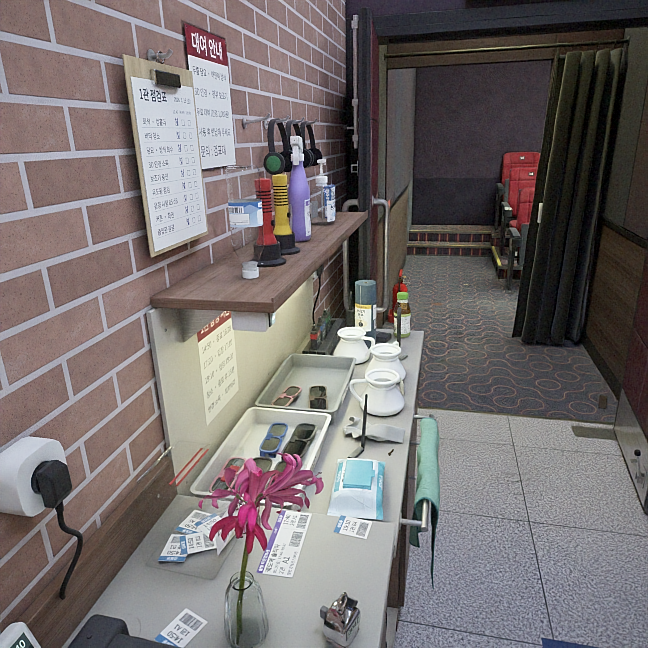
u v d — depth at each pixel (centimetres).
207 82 109.7
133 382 89.3
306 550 87.8
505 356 396.5
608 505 236.2
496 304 517.1
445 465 268.2
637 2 218.4
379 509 101.9
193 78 103.7
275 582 81.7
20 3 62.1
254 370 144.5
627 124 332.4
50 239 68.8
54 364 70.7
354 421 133.2
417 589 195.5
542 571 201.9
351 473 107.9
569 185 367.2
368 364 173.2
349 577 82.2
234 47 123.3
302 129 171.1
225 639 72.6
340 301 269.4
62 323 71.8
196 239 109.3
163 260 96.8
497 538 218.9
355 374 166.2
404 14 239.1
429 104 744.5
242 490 71.2
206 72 109.0
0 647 48.9
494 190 763.8
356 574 82.7
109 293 81.6
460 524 227.4
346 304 233.2
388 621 170.8
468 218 785.3
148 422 94.6
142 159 84.7
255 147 140.0
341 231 151.4
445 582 198.2
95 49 75.5
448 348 414.4
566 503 238.3
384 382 138.2
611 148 362.6
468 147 752.1
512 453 276.5
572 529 222.7
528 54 365.1
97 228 78.0
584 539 217.0
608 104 349.0
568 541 216.2
